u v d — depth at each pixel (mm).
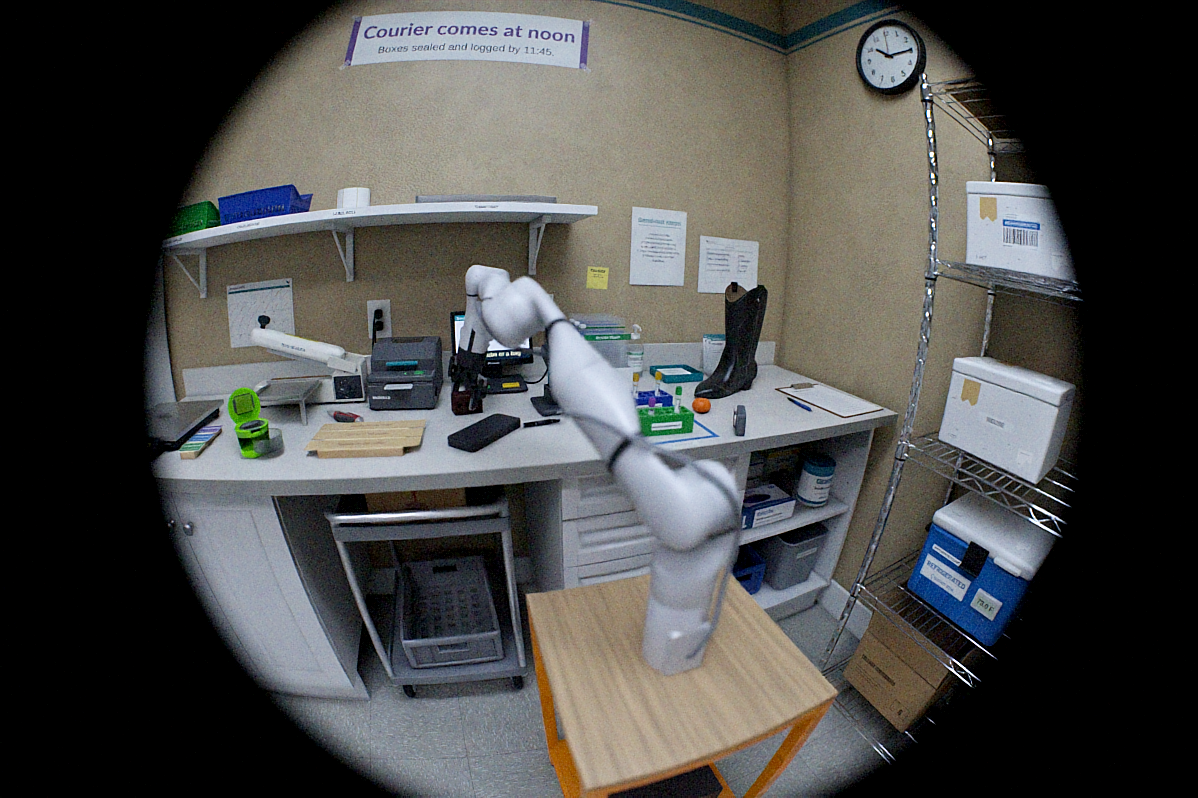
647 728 458
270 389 977
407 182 1212
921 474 1162
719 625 657
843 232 1428
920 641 714
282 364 1188
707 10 1342
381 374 1084
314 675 846
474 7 1089
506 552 982
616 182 1439
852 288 1423
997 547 649
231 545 703
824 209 1501
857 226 1359
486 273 952
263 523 727
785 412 1214
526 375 1493
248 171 986
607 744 431
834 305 1518
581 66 1279
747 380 1410
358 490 736
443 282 1339
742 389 1426
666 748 424
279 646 793
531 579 1722
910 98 1003
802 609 1536
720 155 1535
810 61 1380
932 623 957
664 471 498
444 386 1346
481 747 921
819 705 473
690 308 1658
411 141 1177
